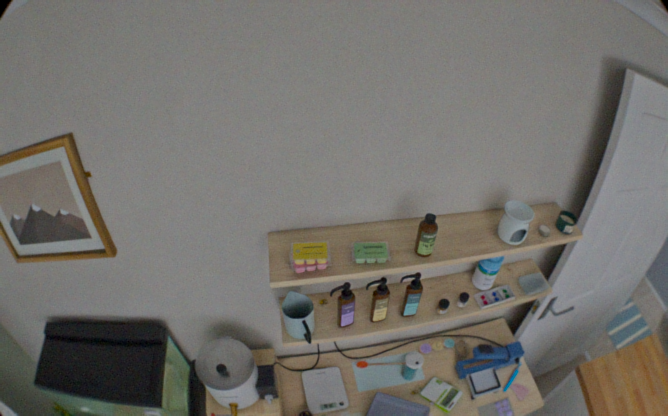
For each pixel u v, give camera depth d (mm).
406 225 990
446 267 1191
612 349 1990
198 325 1184
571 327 1525
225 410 1031
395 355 1368
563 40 715
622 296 1518
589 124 902
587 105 856
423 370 1306
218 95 710
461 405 1165
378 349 1395
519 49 730
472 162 930
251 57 672
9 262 853
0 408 667
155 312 1111
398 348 1396
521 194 1039
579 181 1053
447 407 1142
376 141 848
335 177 893
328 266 868
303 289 1137
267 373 1057
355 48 696
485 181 980
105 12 520
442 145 882
